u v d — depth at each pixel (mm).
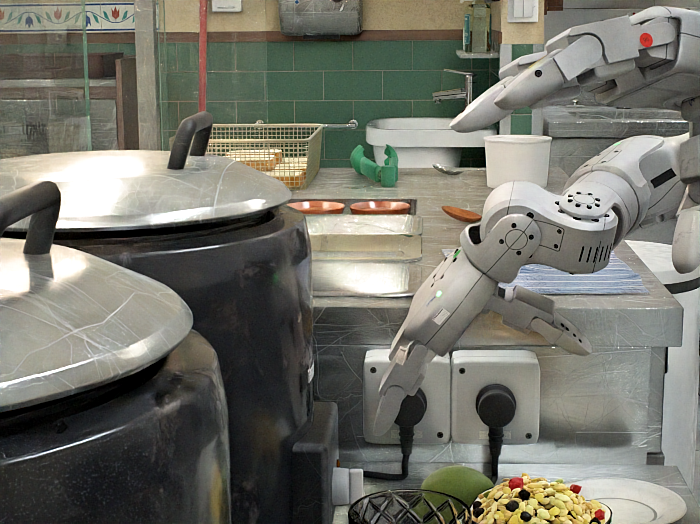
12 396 468
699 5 4168
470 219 1720
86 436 483
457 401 1210
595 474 1228
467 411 1211
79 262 593
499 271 974
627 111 4038
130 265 860
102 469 485
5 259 591
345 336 1248
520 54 3598
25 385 473
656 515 1111
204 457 545
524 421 1209
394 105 4294
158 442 511
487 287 986
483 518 989
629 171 1022
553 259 968
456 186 2104
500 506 975
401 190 2062
